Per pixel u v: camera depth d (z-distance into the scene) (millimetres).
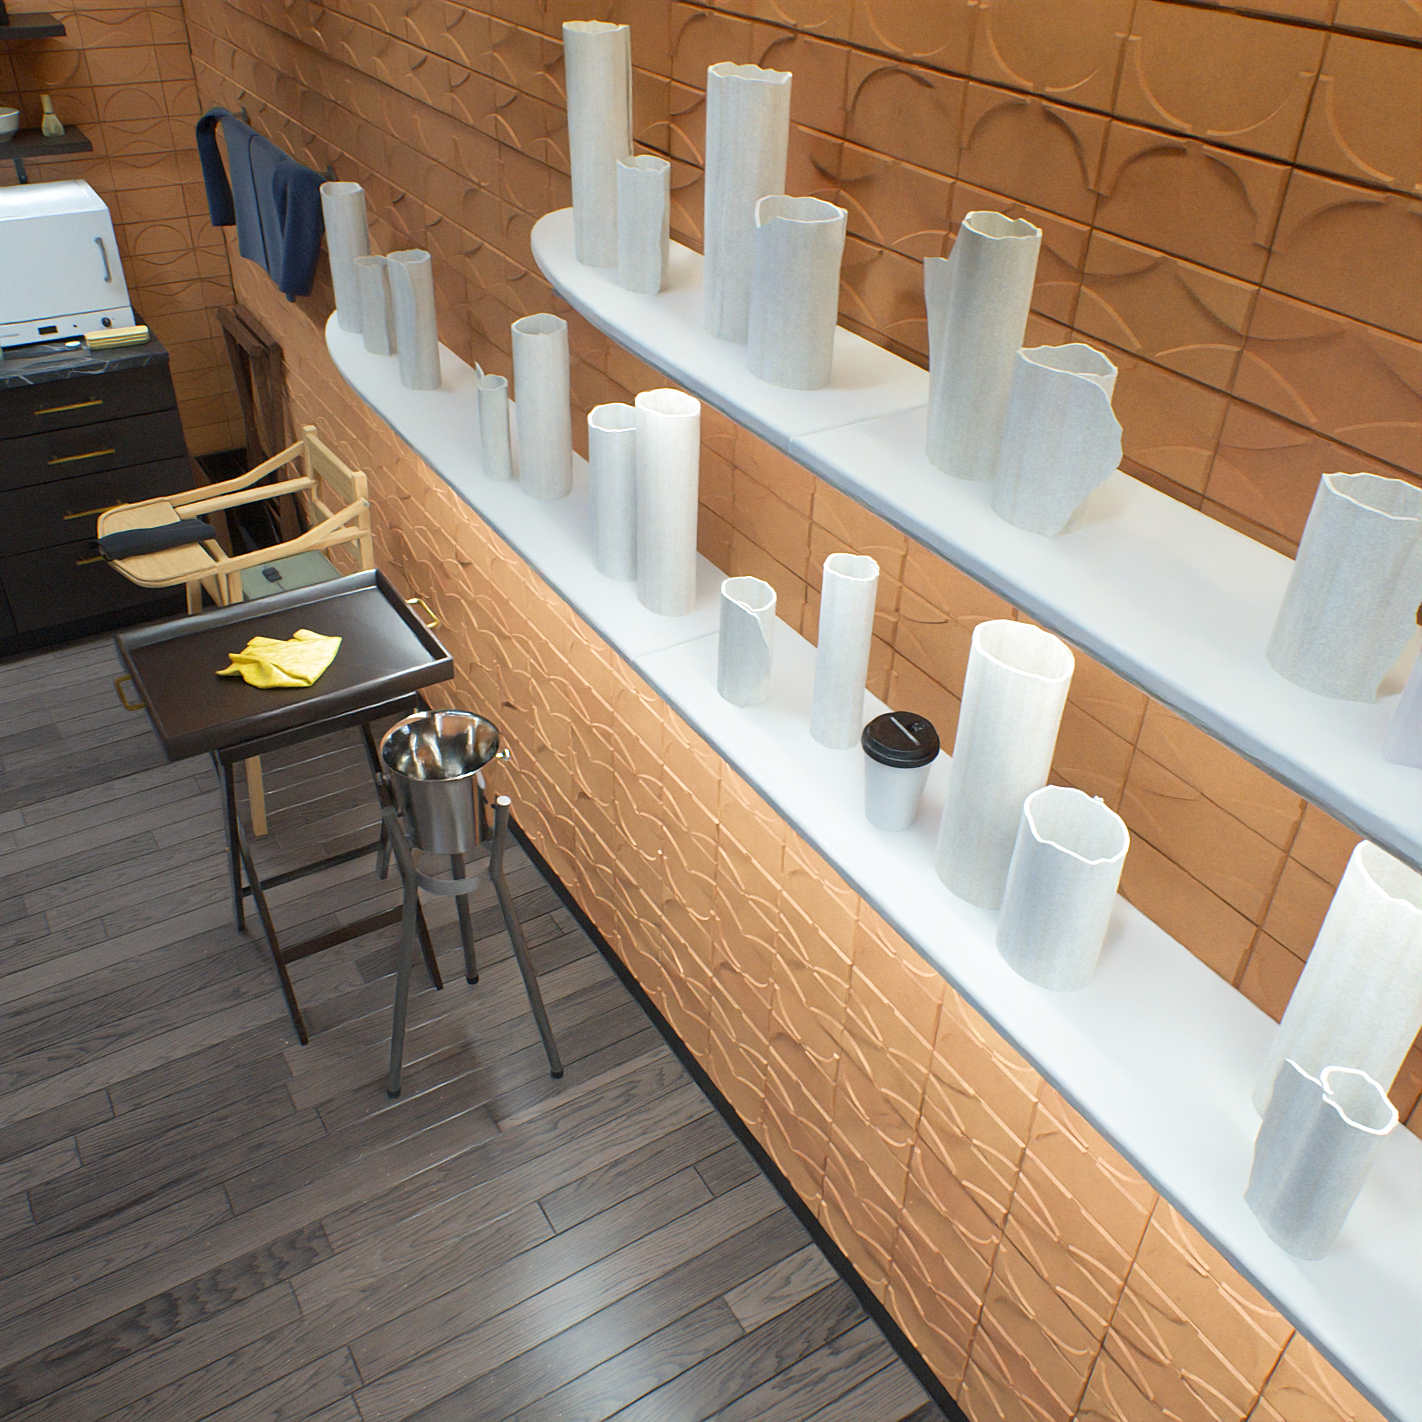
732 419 1490
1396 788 907
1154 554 1173
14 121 3715
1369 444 1085
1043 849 1297
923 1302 2234
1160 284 1221
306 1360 2330
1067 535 1198
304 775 3668
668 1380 2320
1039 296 1348
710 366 1513
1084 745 1491
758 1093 2574
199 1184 2610
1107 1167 1678
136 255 4207
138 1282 2440
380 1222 2554
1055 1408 1958
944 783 1656
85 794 3574
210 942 3143
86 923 3182
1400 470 1074
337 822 3510
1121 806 1462
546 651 2881
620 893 2909
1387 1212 1173
